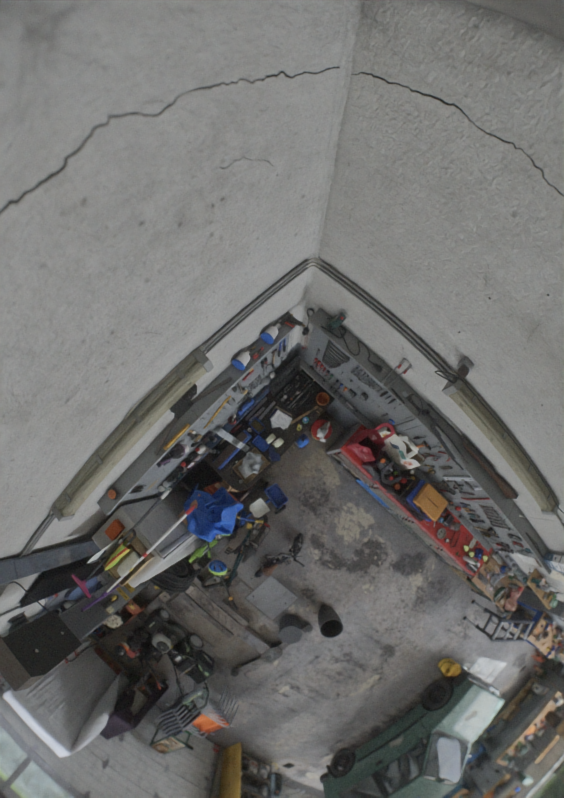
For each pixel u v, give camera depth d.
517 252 0.597
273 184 0.790
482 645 2.803
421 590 3.170
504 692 2.374
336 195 0.999
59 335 0.609
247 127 0.509
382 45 0.295
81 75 0.162
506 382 1.035
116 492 1.567
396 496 2.550
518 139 0.312
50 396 0.717
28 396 0.631
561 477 1.001
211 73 0.302
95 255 0.533
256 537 2.927
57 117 0.201
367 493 3.529
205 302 1.080
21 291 0.422
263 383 2.621
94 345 0.755
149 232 0.610
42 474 0.907
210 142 0.490
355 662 2.898
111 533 1.734
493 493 1.588
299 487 3.552
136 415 1.221
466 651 2.805
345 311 1.713
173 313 0.974
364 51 0.339
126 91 0.243
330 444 3.684
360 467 2.765
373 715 2.554
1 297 0.383
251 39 0.251
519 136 0.302
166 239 0.676
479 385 1.213
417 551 3.319
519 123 0.272
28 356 0.554
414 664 2.825
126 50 0.165
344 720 2.551
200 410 1.725
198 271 0.899
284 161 0.718
